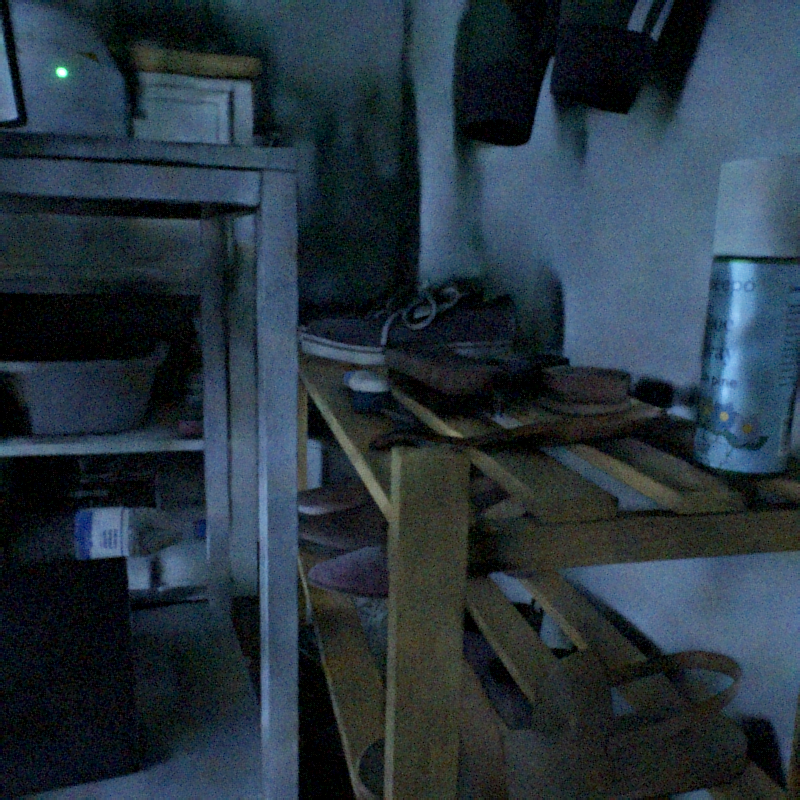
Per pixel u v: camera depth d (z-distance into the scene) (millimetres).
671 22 643
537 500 387
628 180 715
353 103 1565
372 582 743
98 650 716
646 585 697
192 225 1103
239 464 1192
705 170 601
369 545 844
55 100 590
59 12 645
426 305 830
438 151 1330
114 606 805
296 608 644
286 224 584
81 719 672
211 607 1030
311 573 762
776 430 421
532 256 938
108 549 1258
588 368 635
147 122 1065
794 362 418
